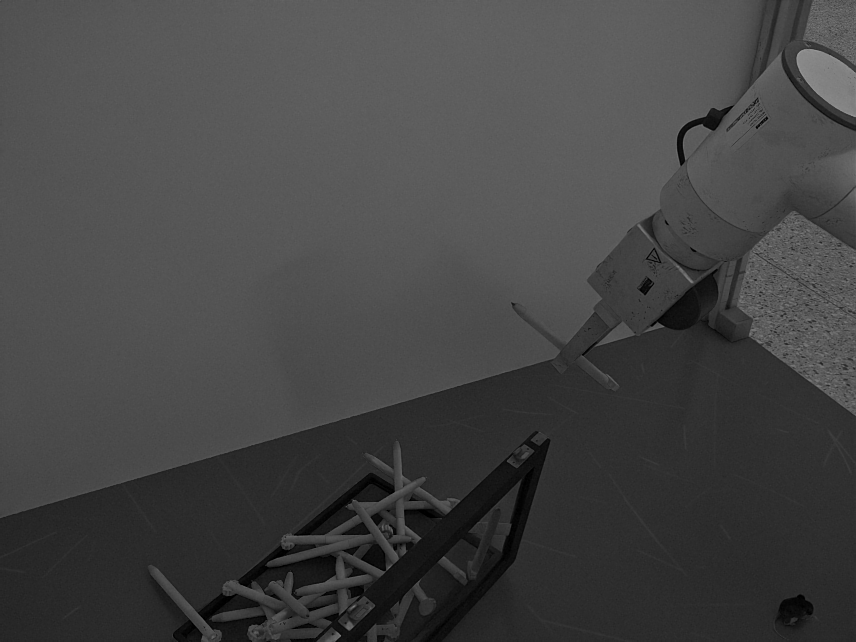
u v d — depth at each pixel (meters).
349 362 1.115
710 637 0.874
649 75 1.076
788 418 1.164
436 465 1.087
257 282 0.992
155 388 1.009
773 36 1.107
